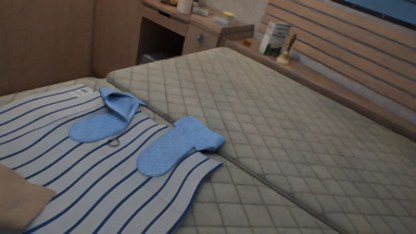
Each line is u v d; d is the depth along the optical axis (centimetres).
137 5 166.0
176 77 87.0
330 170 67.4
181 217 43.0
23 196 37.4
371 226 54.7
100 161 48.1
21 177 39.6
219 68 103.9
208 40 140.6
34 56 170.6
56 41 177.6
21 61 165.5
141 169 48.5
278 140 72.3
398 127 102.6
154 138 56.3
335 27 132.5
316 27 139.2
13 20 150.5
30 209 36.3
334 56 135.6
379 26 119.3
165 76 85.6
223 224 45.0
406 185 71.4
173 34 201.5
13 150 44.4
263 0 159.0
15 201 36.4
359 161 75.1
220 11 184.3
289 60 147.5
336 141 80.8
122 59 189.2
